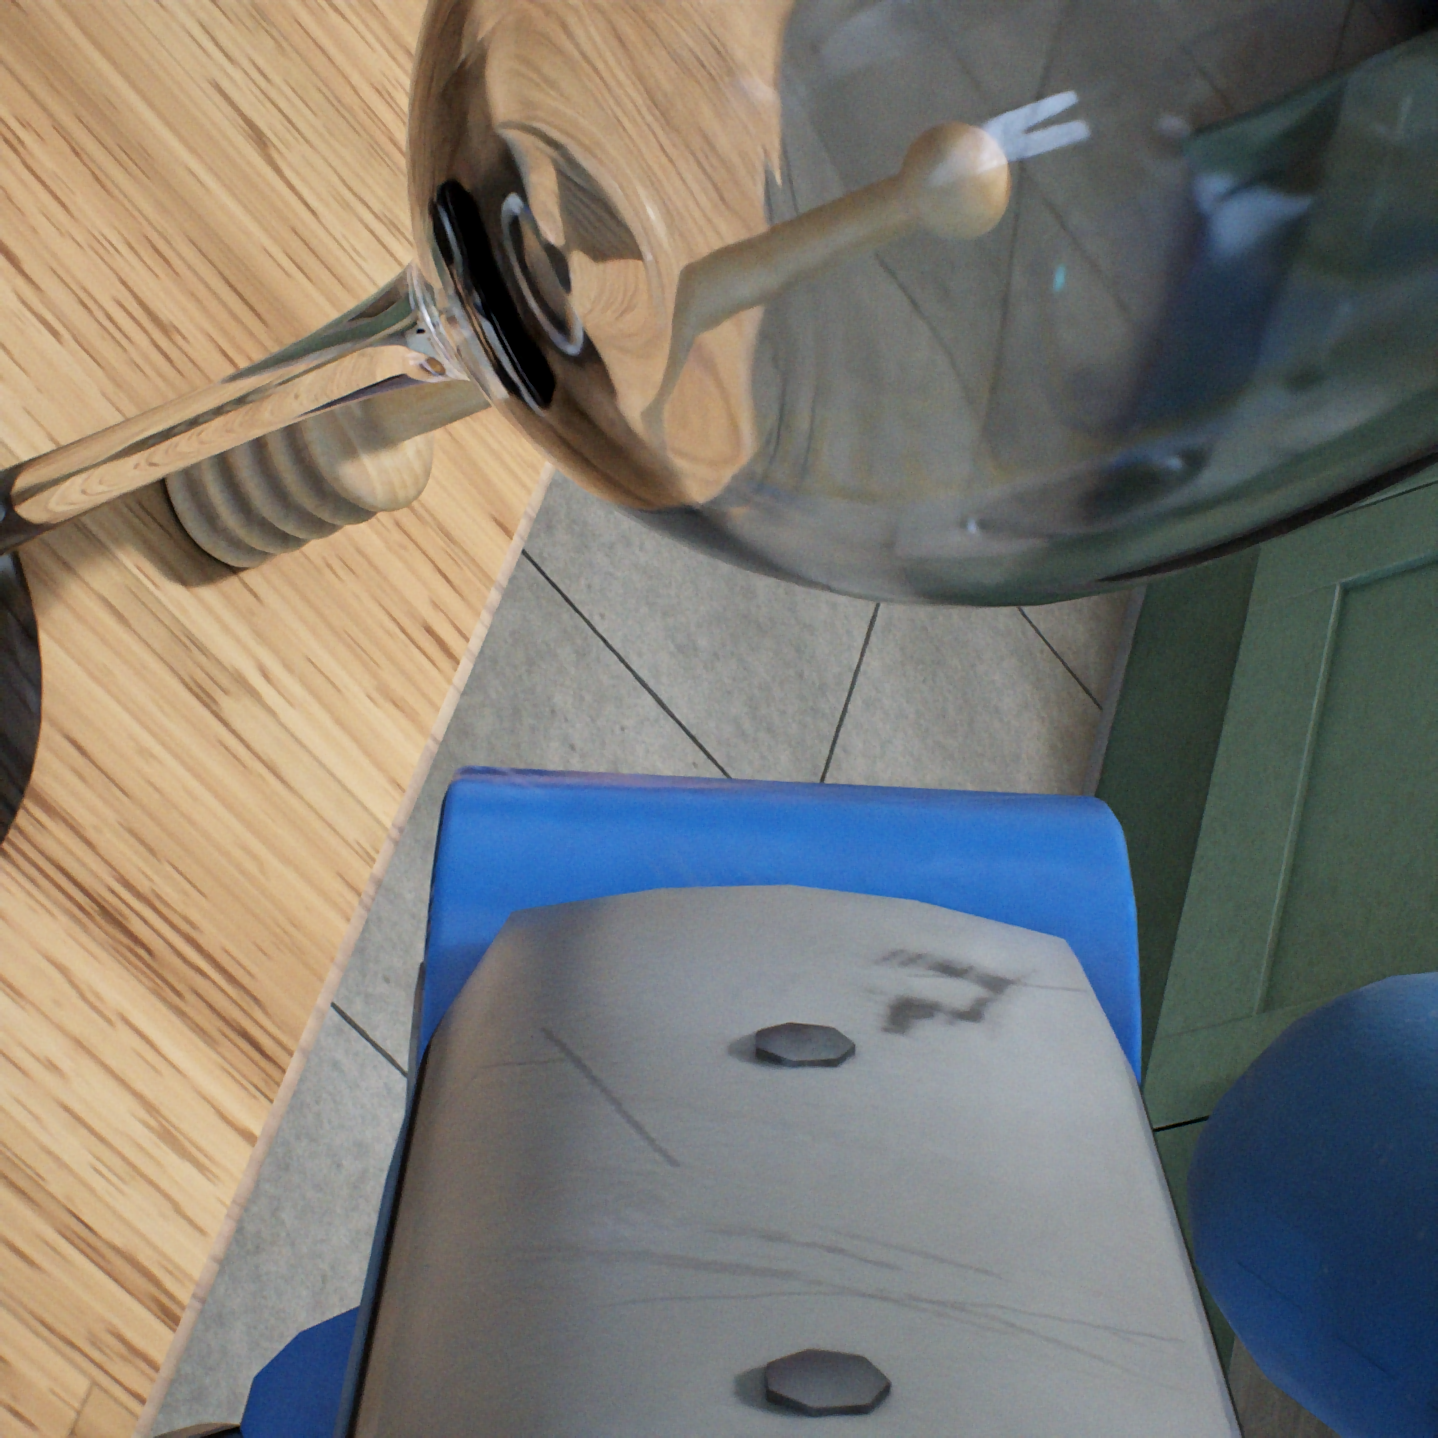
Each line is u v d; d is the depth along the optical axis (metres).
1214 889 2.111
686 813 0.090
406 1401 0.063
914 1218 0.067
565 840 0.089
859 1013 0.077
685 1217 0.067
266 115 0.441
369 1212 1.723
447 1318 0.064
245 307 0.429
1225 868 2.118
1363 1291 0.145
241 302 0.428
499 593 0.454
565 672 1.959
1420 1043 0.149
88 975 0.379
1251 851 2.114
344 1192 1.713
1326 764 2.141
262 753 0.410
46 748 0.383
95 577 0.396
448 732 1.867
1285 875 2.086
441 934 0.087
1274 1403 1.736
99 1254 0.370
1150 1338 0.065
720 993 0.078
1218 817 2.157
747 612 2.114
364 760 0.424
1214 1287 0.154
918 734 2.226
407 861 1.814
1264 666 2.234
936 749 2.237
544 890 0.088
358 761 0.423
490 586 0.451
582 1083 0.074
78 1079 0.374
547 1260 0.066
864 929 0.082
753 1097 0.072
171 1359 0.375
